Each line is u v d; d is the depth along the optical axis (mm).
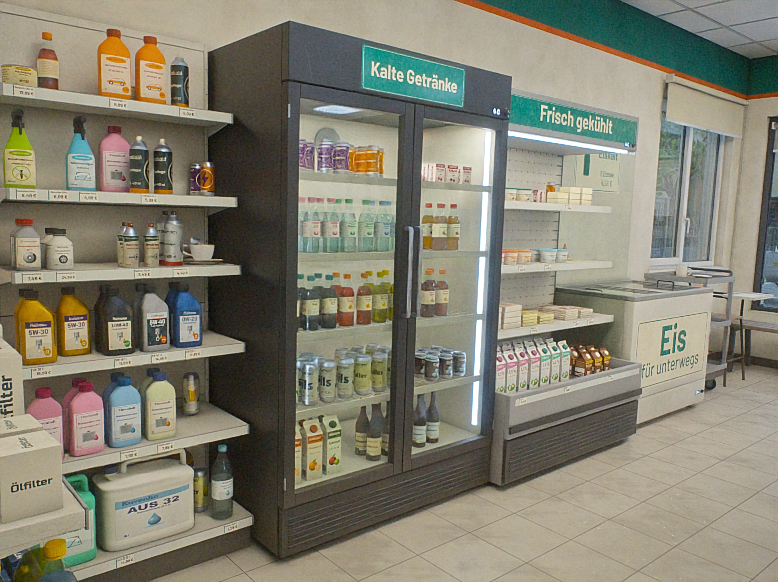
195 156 2646
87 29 2332
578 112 3408
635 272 5164
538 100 3181
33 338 2052
